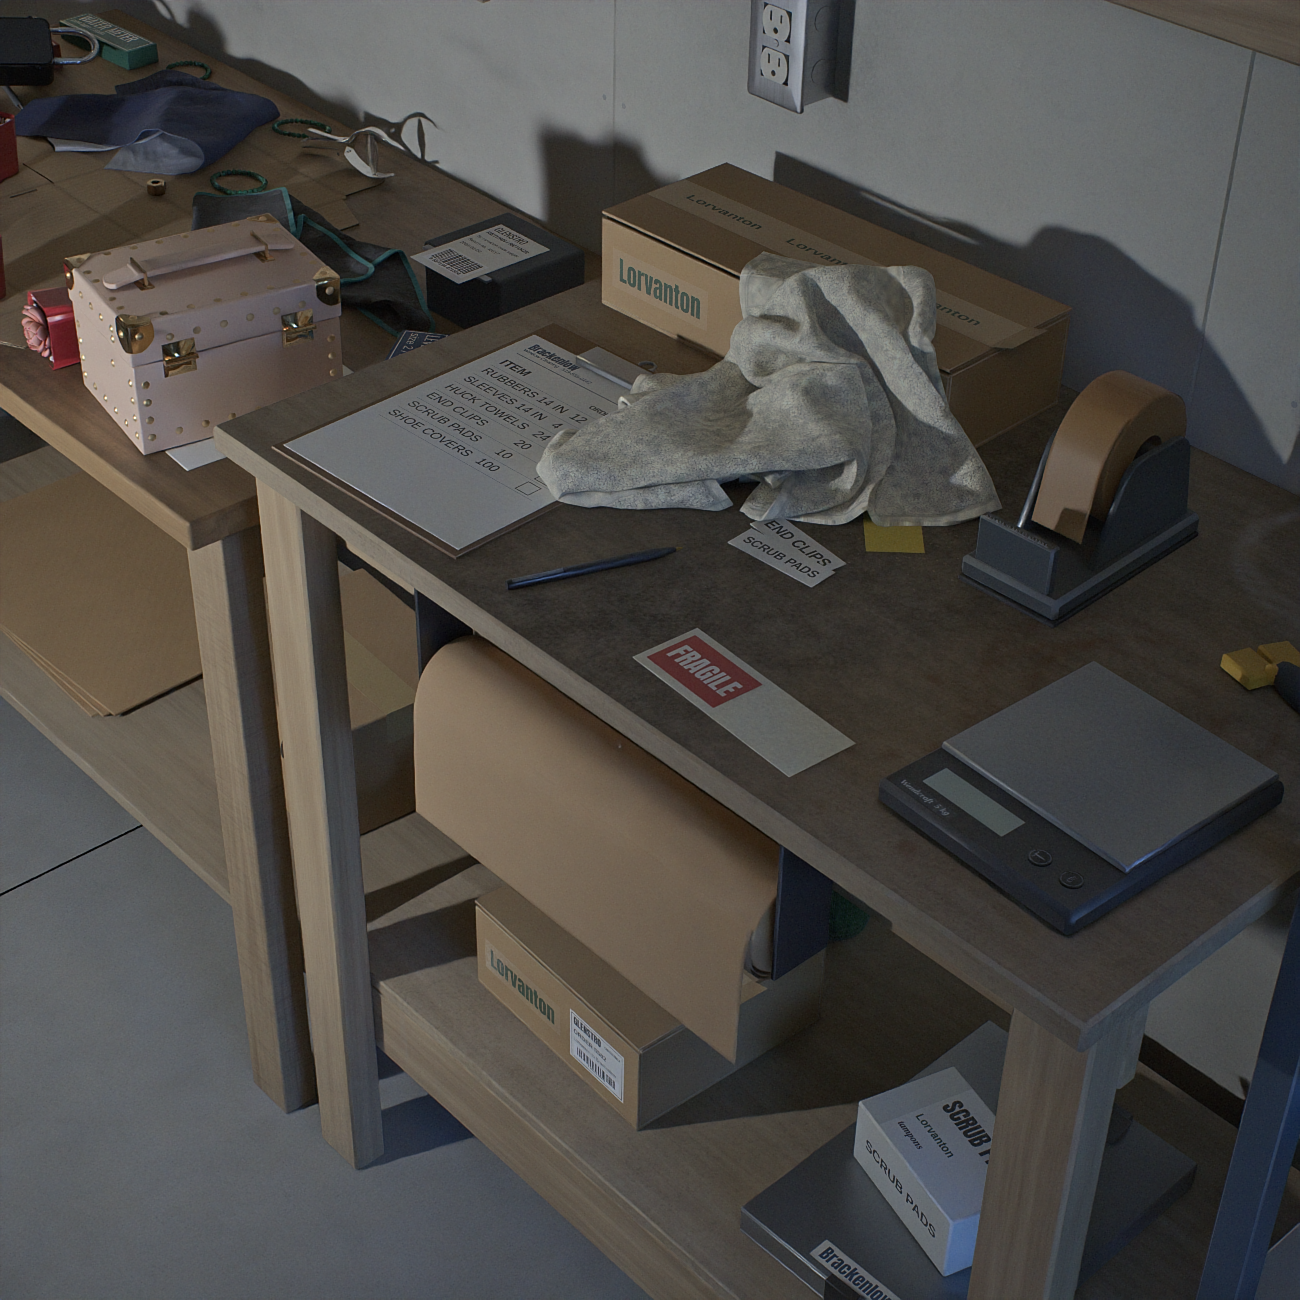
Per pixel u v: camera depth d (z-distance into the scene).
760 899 1.520
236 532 1.937
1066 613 1.626
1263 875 1.400
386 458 1.790
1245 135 1.689
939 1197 1.844
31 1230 2.254
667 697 1.541
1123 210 1.804
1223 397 1.802
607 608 1.628
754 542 1.702
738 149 2.123
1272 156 1.678
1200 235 1.756
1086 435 1.618
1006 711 1.485
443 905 2.274
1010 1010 1.446
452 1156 2.342
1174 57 1.710
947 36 1.873
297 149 2.538
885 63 1.938
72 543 2.902
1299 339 1.724
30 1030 2.480
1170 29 1.702
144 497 1.941
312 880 2.115
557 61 2.279
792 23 1.935
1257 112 1.673
